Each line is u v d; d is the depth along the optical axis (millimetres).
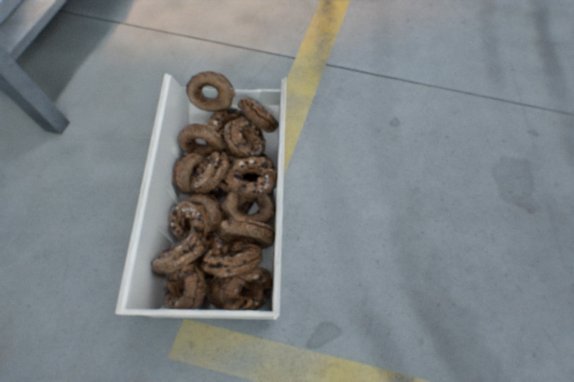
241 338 700
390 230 800
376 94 952
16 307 710
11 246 758
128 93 927
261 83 954
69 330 696
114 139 871
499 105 951
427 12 1084
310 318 720
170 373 672
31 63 956
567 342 718
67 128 879
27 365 670
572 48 1044
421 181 852
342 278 754
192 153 767
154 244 667
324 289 743
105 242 768
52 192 810
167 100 715
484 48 1032
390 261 772
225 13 1055
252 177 780
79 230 777
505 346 711
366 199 829
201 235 699
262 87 949
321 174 851
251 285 669
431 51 1021
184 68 966
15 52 700
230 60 983
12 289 723
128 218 791
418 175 858
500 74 995
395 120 920
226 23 1038
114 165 842
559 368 698
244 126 756
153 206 655
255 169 737
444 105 945
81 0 1057
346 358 692
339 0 1092
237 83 952
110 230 779
